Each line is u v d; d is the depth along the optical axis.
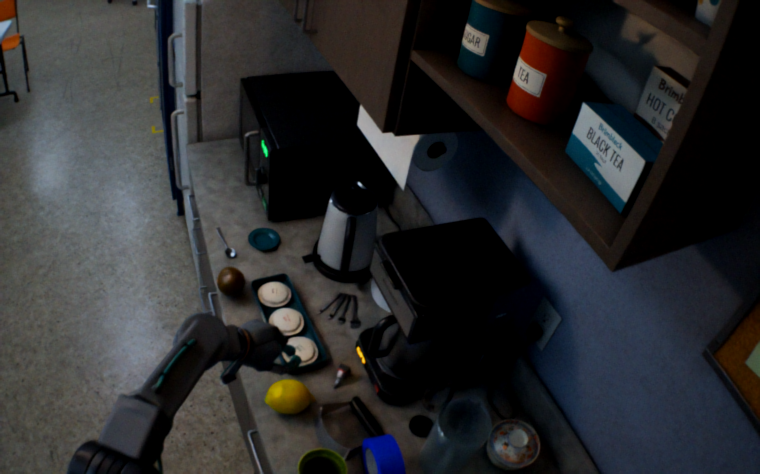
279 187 1.440
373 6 0.865
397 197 1.629
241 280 1.259
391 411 1.128
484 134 1.205
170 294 2.389
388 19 0.823
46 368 1.928
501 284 0.973
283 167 1.399
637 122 0.580
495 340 1.246
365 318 1.317
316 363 1.164
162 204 2.848
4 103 3.459
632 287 0.854
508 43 0.713
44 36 4.546
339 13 1.012
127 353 2.095
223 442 1.888
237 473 1.801
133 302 2.308
